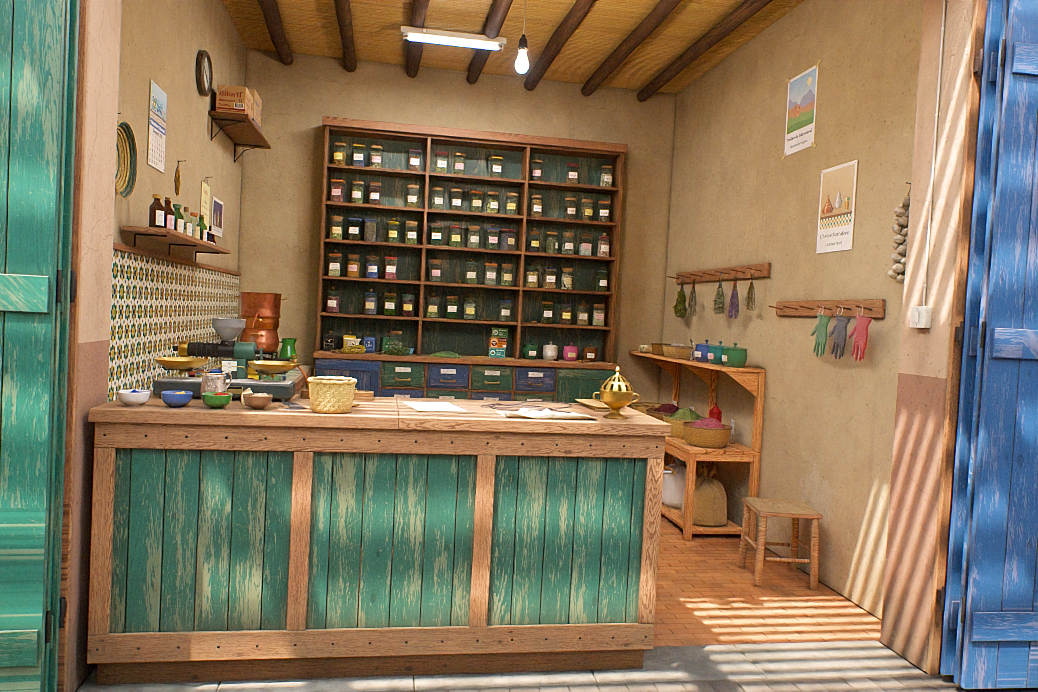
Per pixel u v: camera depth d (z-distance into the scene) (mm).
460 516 2555
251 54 5417
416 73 5551
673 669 2730
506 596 2594
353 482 2490
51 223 2074
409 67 5387
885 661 2886
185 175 3949
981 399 2608
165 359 2731
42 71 2054
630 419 2724
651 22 4351
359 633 2499
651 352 5763
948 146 2817
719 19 4457
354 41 5150
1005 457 2609
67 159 2166
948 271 2788
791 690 2619
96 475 2342
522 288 5616
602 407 2904
